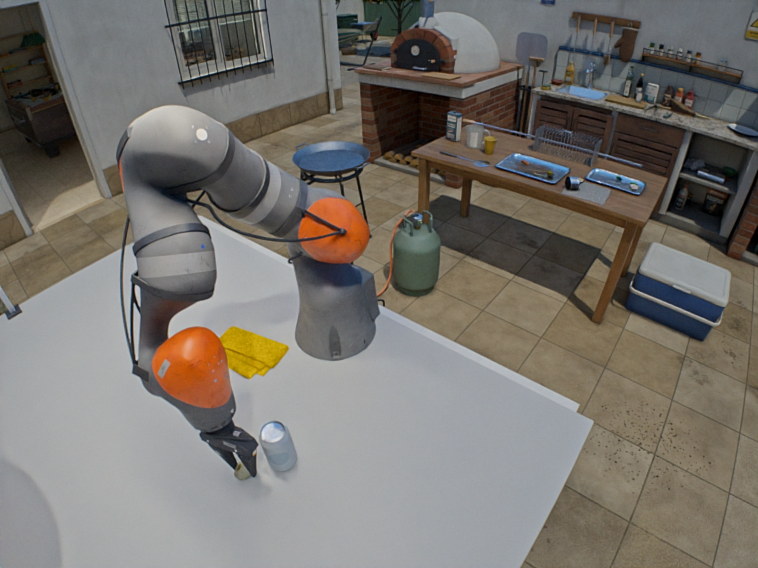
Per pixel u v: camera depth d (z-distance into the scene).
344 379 1.116
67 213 4.023
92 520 0.807
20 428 0.985
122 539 0.780
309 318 1.131
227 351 1.188
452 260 3.084
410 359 1.163
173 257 0.656
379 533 0.802
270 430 0.862
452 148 2.780
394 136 4.631
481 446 0.946
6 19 6.656
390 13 13.223
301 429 0.999
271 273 1.497
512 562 0.742
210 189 0.712
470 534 0.791
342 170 2.497
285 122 5.651
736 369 2.154
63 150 5.818
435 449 0.946
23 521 0.789
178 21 3.925
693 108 3.232
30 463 0.906
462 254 3.141
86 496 0.850
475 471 0.899
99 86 3.677
